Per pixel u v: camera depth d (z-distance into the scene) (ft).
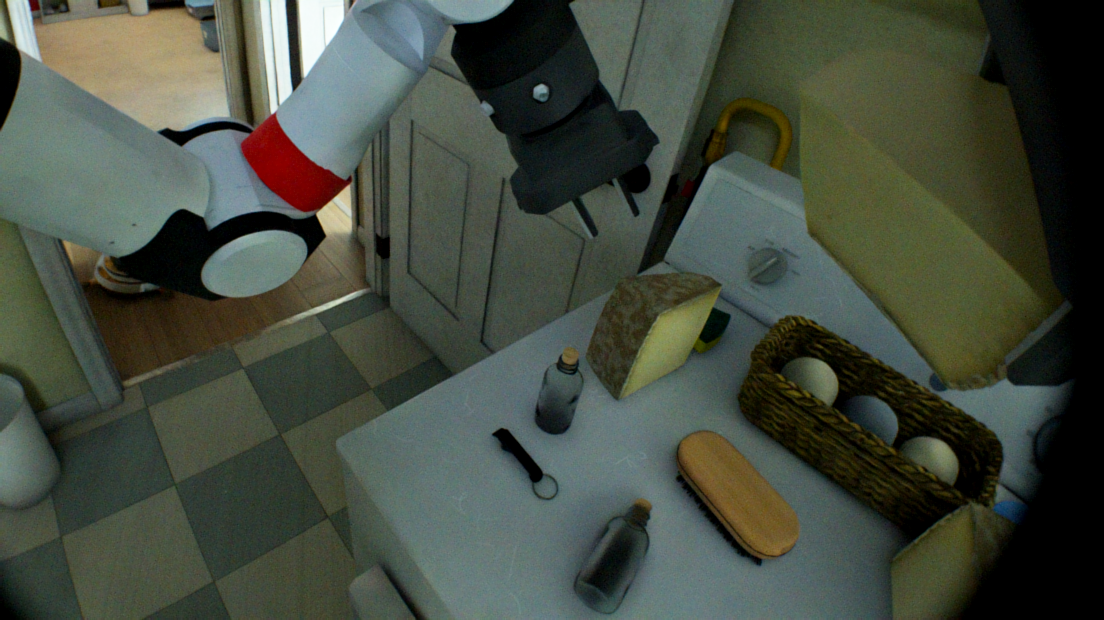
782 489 1.641
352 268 7.146
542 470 1.635
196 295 1.242
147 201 1.035
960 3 1.952
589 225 1.520
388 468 1.585
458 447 1.673
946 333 0.619
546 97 1.141
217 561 3.901
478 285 4.821
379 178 5.769
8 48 0.775
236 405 5.150
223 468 4.573
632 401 1.901
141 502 4.185
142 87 11.860
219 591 3.716
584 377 1.974
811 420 1.652
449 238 4.982
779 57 2.655
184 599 3.621
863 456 1.543
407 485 1.546
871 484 1.552
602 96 1.268
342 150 1.238
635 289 1.787
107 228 1.004
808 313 2.193
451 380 1.895
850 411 1.687
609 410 1.857
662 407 1.891
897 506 1.513
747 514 1.405
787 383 1.670
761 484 1.489
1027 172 0.435
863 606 1.319
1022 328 0.441
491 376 1.930
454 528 1.453
